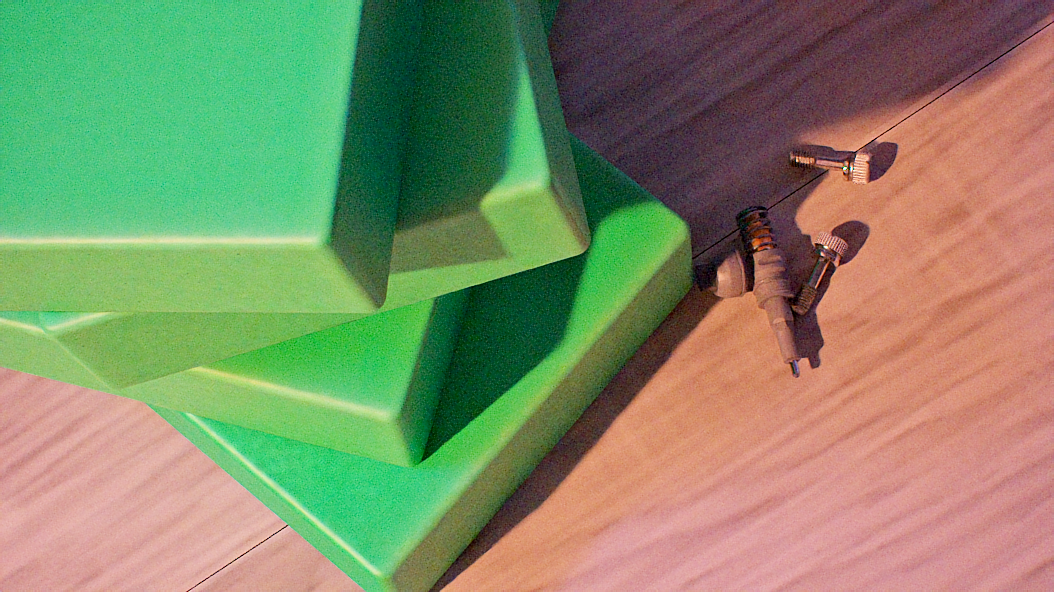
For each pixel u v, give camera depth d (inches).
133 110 22.19
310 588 27.55
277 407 25.46
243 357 25.12
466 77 23.32
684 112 29.14
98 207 21.93
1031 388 27.65
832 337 28.05
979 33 29.18
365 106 22.08
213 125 21.94
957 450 27.48
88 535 27.97
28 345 25.89
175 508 27.99
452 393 26.48
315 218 21.36
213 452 27.40
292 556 27.69
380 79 22.46
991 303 28.03
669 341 28.19
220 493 28.01
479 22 23.49
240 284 22.30
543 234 23.57
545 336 26.62
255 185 21.62
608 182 27.16
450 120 23.20
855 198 28.60
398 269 23.64
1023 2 29.27
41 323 23.54
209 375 25.13
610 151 29.05
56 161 22.20
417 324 25.09
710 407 27.88
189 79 22.17
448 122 23.20
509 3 23.50
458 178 22.96
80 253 22.00
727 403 27.88
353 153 21.78
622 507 27.57
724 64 29.31
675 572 27.27
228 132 21.87
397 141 22.91
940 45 29.17
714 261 27.95
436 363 25.83
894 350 27.93
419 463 26.25
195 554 27.79
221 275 22.15
